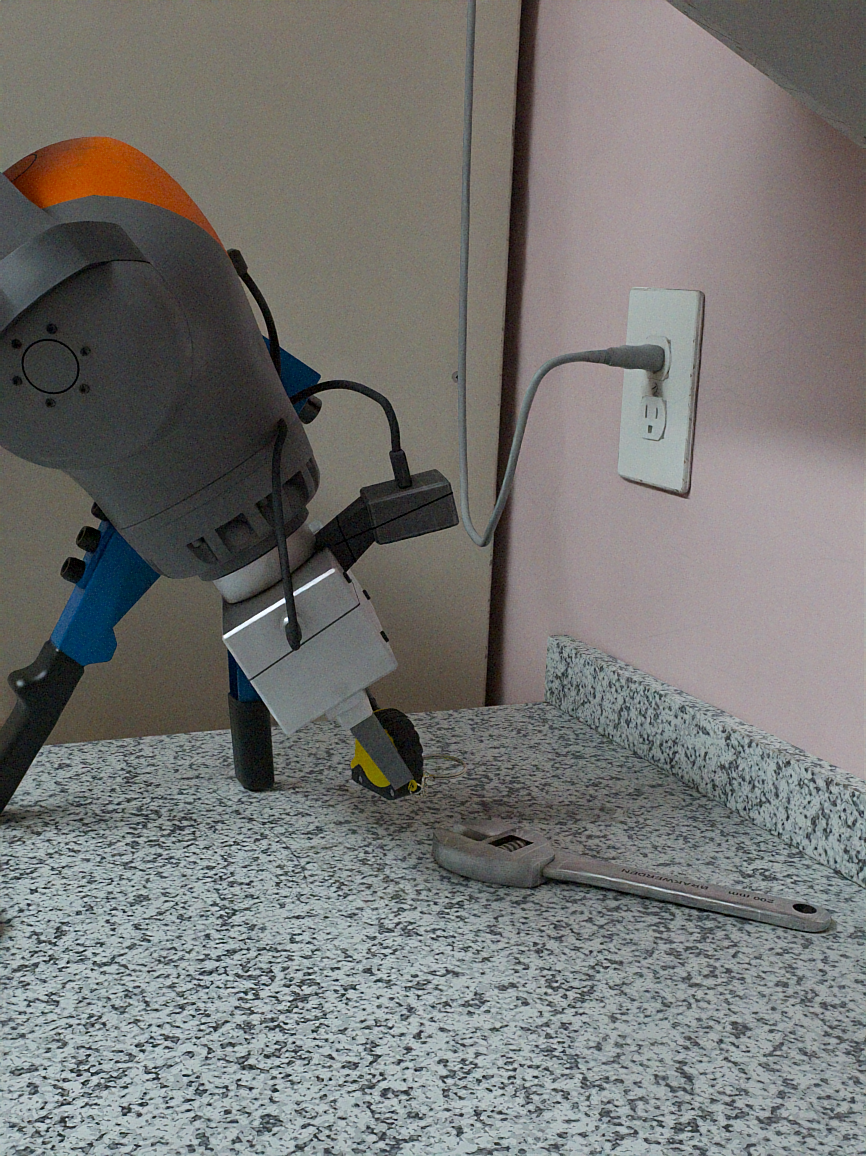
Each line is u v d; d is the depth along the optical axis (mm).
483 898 754
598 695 1032
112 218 642
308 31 1037
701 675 951
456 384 1137
